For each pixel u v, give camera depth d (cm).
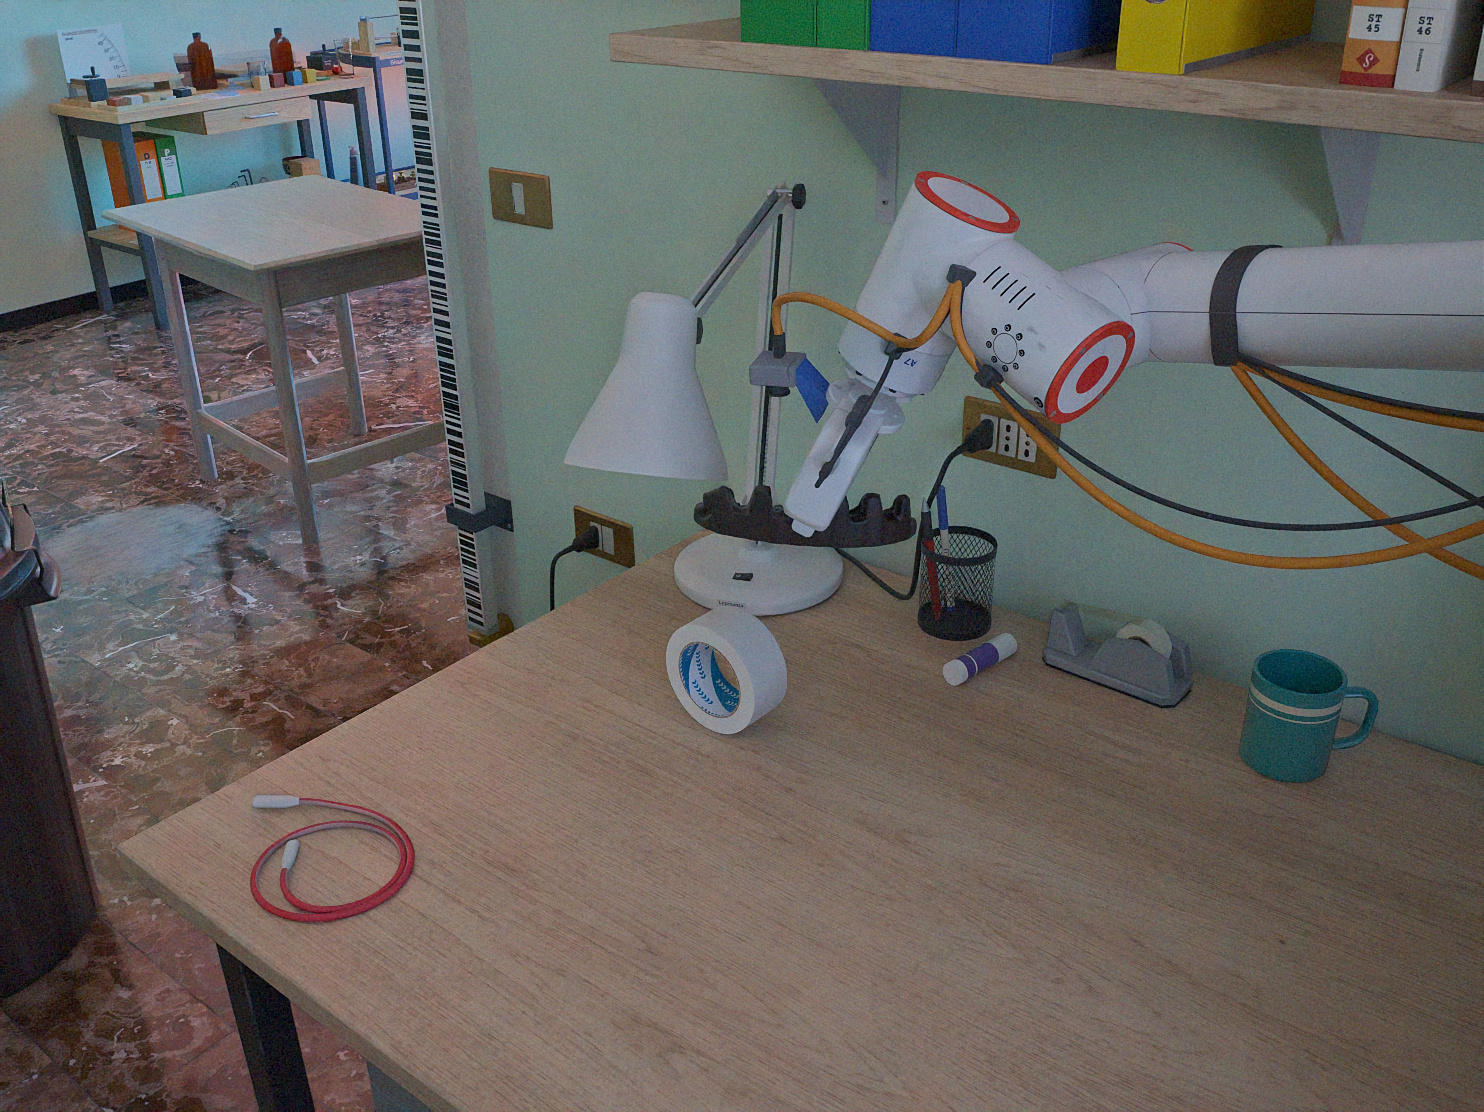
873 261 151.3
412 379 450.9
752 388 169.6
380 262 328.6
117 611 308.6
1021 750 127.8
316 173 564.3
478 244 192.5
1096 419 141.0
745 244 137.3
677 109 161.0
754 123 154.7
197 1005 198.7
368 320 513.2
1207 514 79.0
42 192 506.9
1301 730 119.5
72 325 515.0
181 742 260.7
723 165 159.7
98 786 248.0
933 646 145.3
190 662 287.8
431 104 179.5
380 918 108.0
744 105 154.7
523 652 145.3
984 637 146.9
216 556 333.5
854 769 125.5
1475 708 126.5
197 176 554.8
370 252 325.8
